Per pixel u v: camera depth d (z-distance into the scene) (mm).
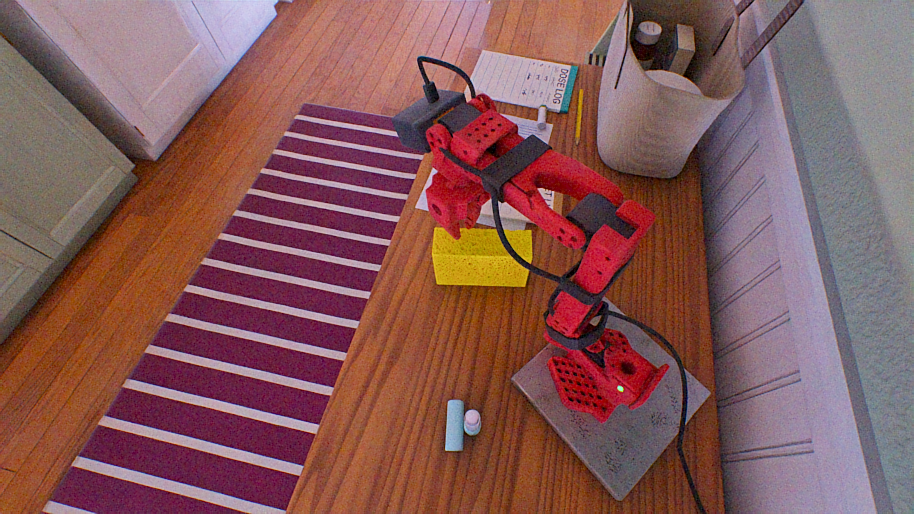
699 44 681
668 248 588
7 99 1165
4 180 1193
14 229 1233
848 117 68
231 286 1418
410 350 507
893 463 290
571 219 296
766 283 476
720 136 675
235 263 1463
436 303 539
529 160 318
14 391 1238
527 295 547
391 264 568
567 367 468
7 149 1186
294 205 1597
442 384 487
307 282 1431
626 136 592
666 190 642
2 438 1173
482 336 518
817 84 454
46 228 1321
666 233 601
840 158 398
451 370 496
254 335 1332
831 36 75
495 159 321
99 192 1455
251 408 1219
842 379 330
